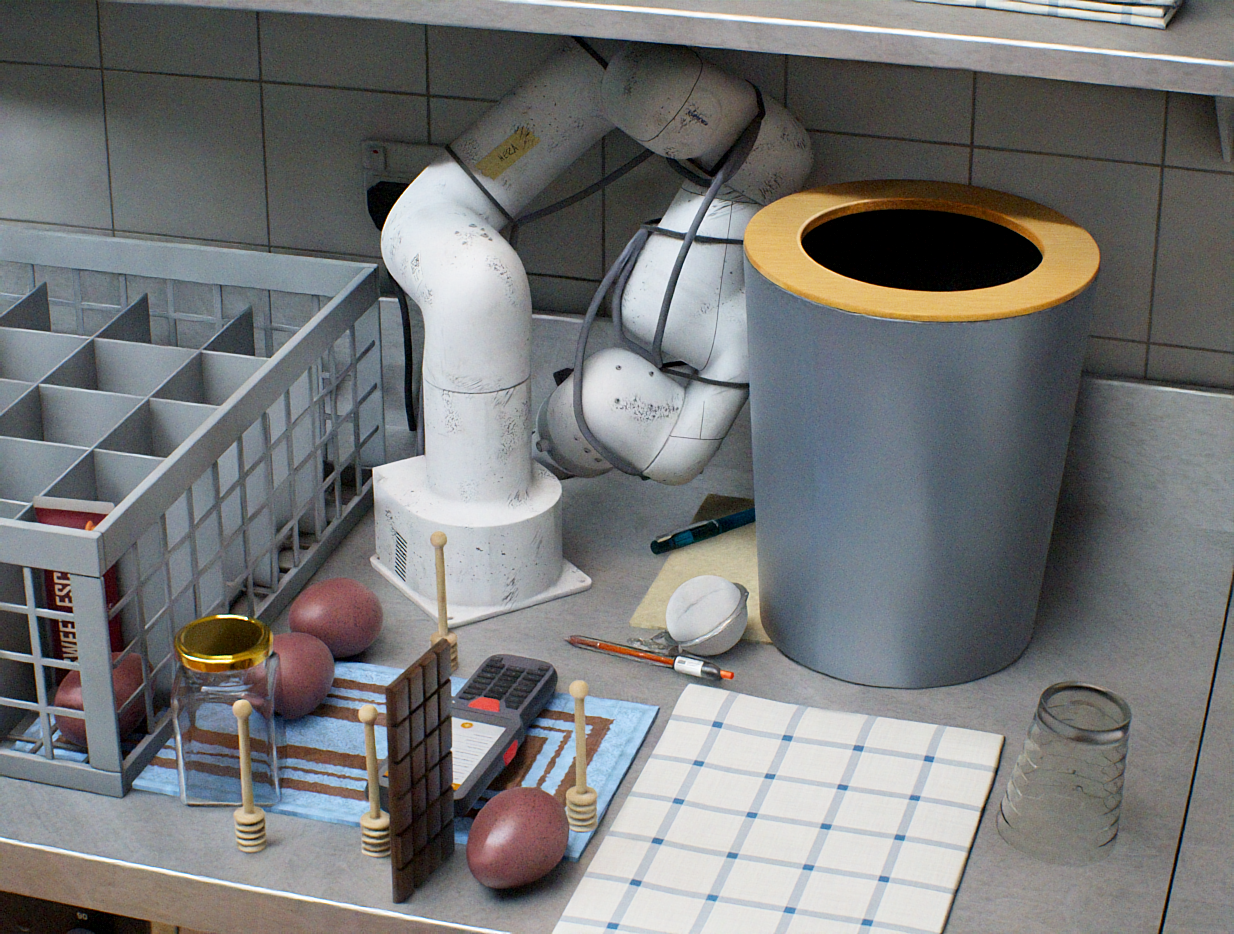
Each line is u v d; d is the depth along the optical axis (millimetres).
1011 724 1891
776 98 2137
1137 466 2161
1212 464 2141
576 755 1743
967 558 1884
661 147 1971
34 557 1738
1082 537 2153
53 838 1758
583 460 2091
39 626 1888
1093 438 2162
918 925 1663
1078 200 2100
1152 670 1958
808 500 1889
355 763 1838
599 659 1978
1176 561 2114
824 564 1905
